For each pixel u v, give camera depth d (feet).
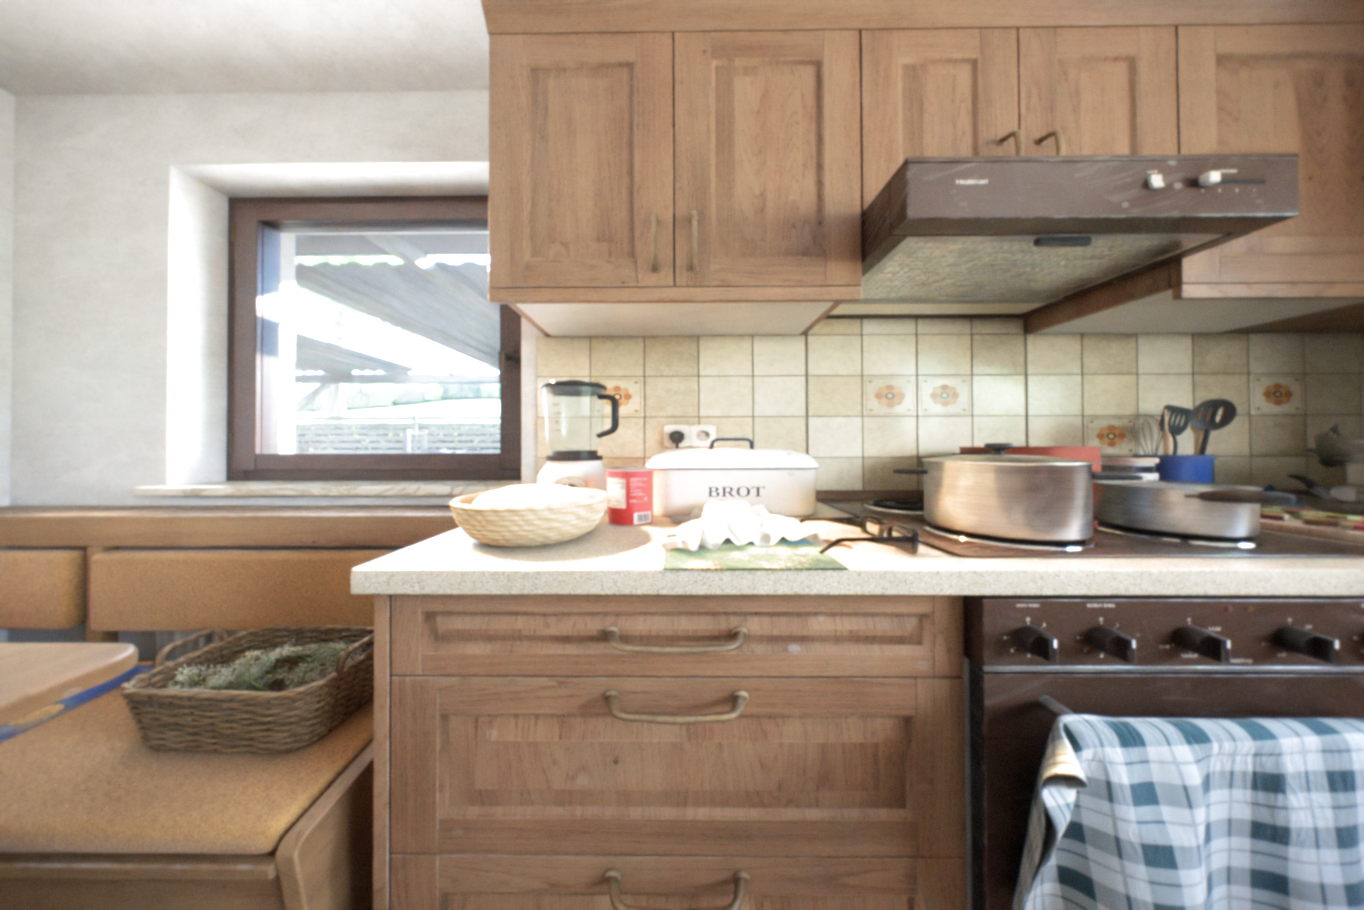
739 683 1.565
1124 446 3.430
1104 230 2.052
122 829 1.538
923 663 1.559
